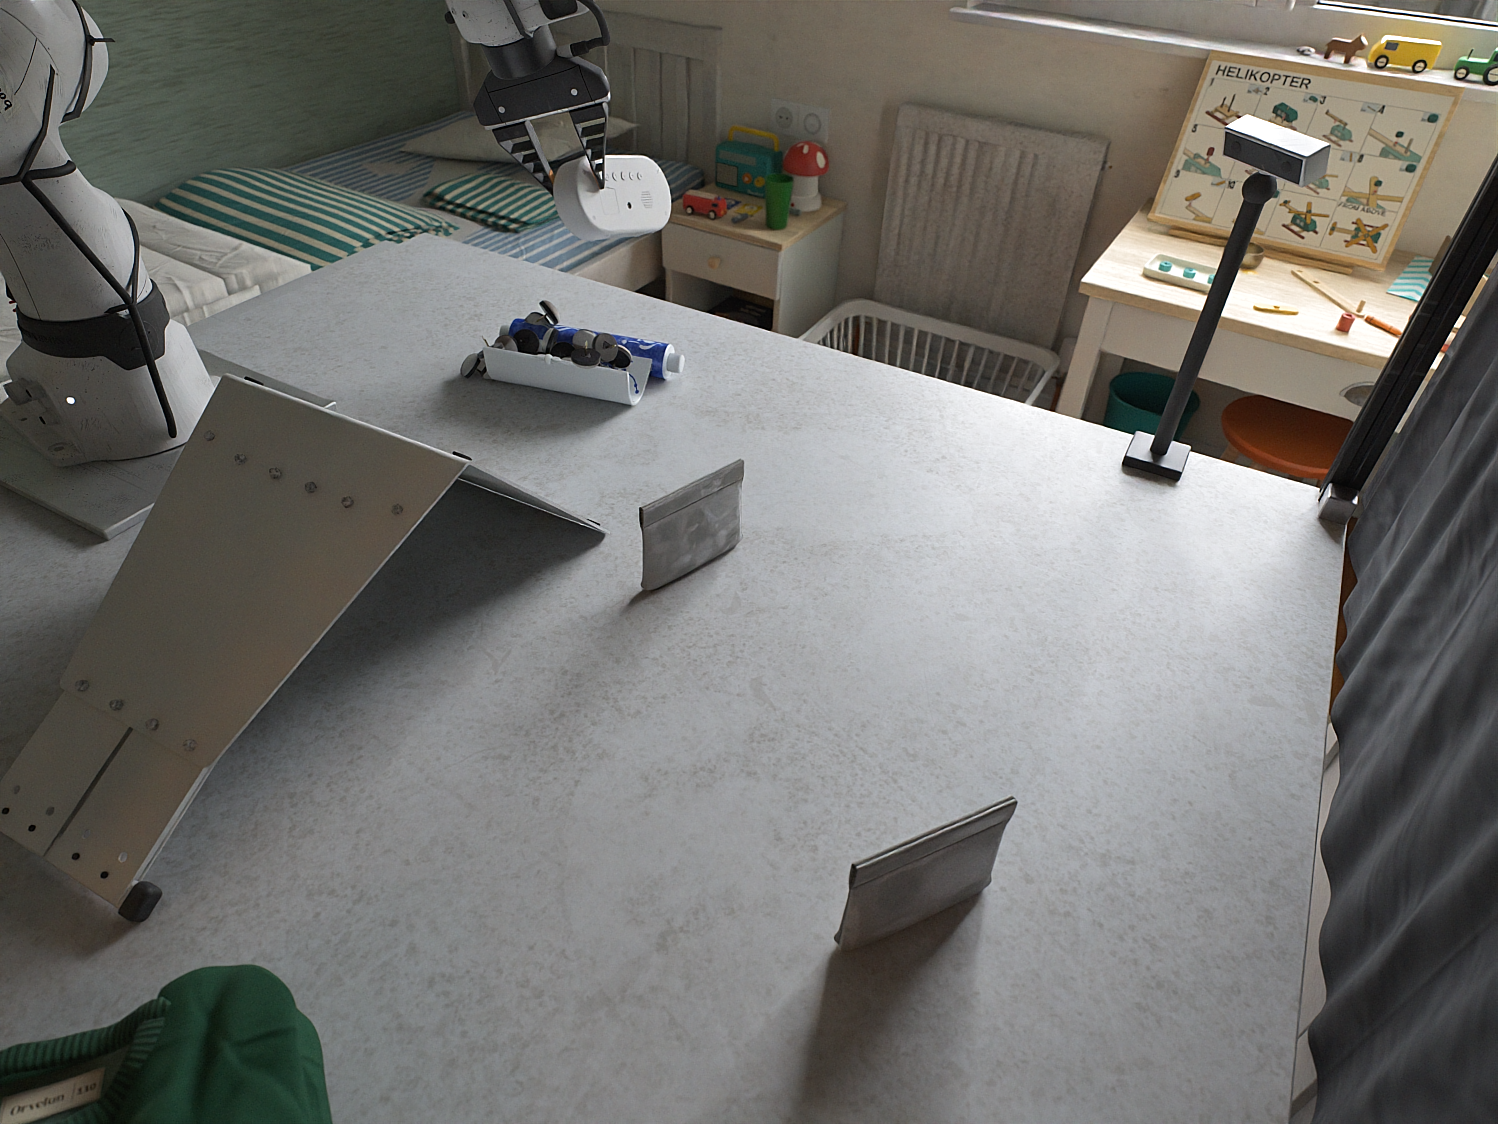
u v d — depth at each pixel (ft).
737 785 2.214
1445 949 1.464
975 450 3.344
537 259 7.103
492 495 3.038
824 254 8.156
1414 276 5.873
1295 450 5.894
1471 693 1.704
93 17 6.702
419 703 2.368
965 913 1.987
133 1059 1.528
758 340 3.919
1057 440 3.414
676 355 3.580
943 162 7.353
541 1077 1.710
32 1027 1.744
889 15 7.181
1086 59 6.659
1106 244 7.269
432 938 1.902
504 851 2.058
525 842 2.077
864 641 2.593
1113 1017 1.831
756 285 7.717
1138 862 2.096
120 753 2.018
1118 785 2.254
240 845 2.046
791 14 7.562
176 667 2.070
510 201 7.551
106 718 2.061
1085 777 2.268
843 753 2.297
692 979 1.858
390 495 2.149
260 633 2.064
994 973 1.890
